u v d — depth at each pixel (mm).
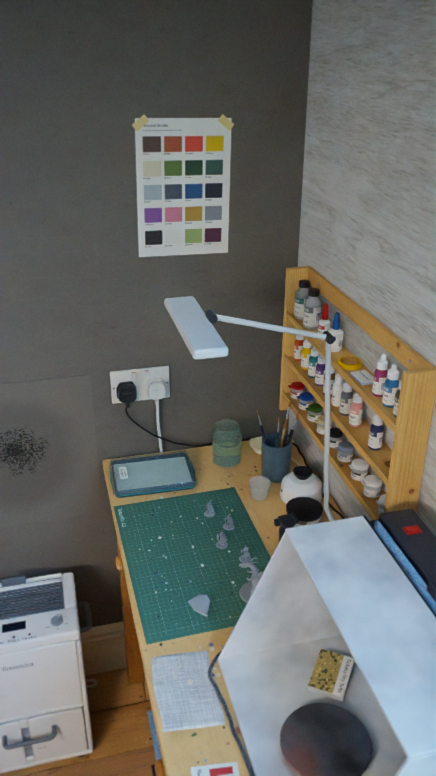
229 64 1475
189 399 1809
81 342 1665
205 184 1573
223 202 1602
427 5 1061
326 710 1110
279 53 1491
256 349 1794
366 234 1342
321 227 1550
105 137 1477
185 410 1820
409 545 1091
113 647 2096
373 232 1313
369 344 1382
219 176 1573
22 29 1352
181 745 1080
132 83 1444
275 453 1663
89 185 1511
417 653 902
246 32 1456
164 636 1269
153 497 1649
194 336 1090
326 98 1450
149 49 1424
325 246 1540
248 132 1547
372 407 1262
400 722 812
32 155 1456
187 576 1408
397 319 1260
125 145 1494
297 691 1160
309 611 1220
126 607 1954
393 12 1158
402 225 1206
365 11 1249
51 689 1722
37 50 1374
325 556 1067
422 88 1099
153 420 1809
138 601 1346
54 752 1823
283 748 1051
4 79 1382
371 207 1310
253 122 1541
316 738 1066
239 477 1725
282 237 1677
